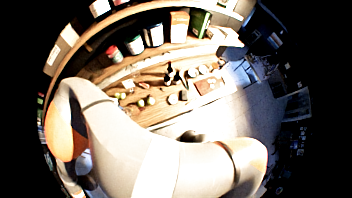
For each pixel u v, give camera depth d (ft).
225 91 2.920
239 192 0.239
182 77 2.910
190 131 2.790
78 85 0.205
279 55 3.227
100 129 0.203
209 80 2.876
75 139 0.210
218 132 5.676
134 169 0.184
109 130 0.222
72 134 0.194
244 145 0.340
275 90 6.478
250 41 6.448
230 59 6.892
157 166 0.215
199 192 0.184
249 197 0.187
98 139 0.181
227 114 5.916
